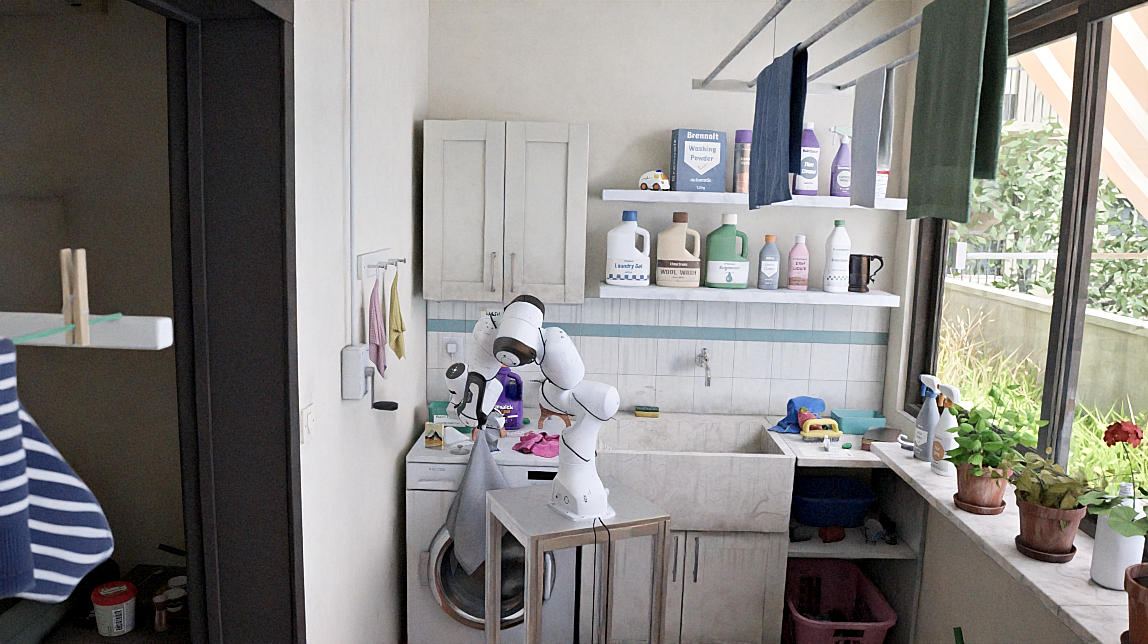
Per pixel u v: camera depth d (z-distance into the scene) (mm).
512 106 3307
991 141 1256
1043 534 1857
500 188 3048
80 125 2459
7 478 524
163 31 2416
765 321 3399
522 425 3327
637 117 3303
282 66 1723
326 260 2093
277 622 1900
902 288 3267
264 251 1780
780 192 1959
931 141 1375
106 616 2151
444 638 2986
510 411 3239
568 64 3280
